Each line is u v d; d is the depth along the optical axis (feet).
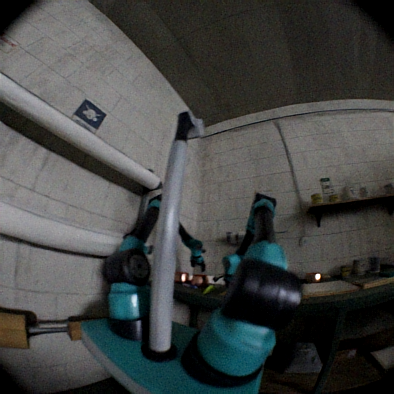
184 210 5.381
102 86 2.516
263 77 4.443
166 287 0.906
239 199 5.440
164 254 0.974
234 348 0.533
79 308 1.761
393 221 2.012
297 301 0.572
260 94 5.298
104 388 1.113
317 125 4.484
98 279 2.296
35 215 1.104
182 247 4.997
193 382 0.468
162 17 2.353
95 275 2.262
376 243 2.304
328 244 3.321
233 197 5.595
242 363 0.486
